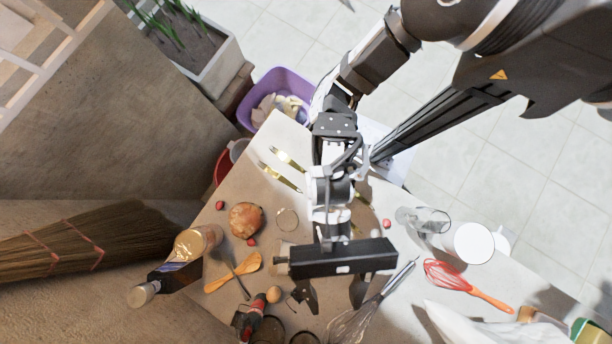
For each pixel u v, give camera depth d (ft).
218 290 1.785
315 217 0.875
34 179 1.645
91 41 1.475
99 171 2.095
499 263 1.811
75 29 1.307
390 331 1.736
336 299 1.772
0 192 1.504
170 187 3.308
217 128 3.520
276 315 1.756
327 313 1.757
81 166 1.911
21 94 1.245
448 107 1.270
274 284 1.791
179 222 2.951
